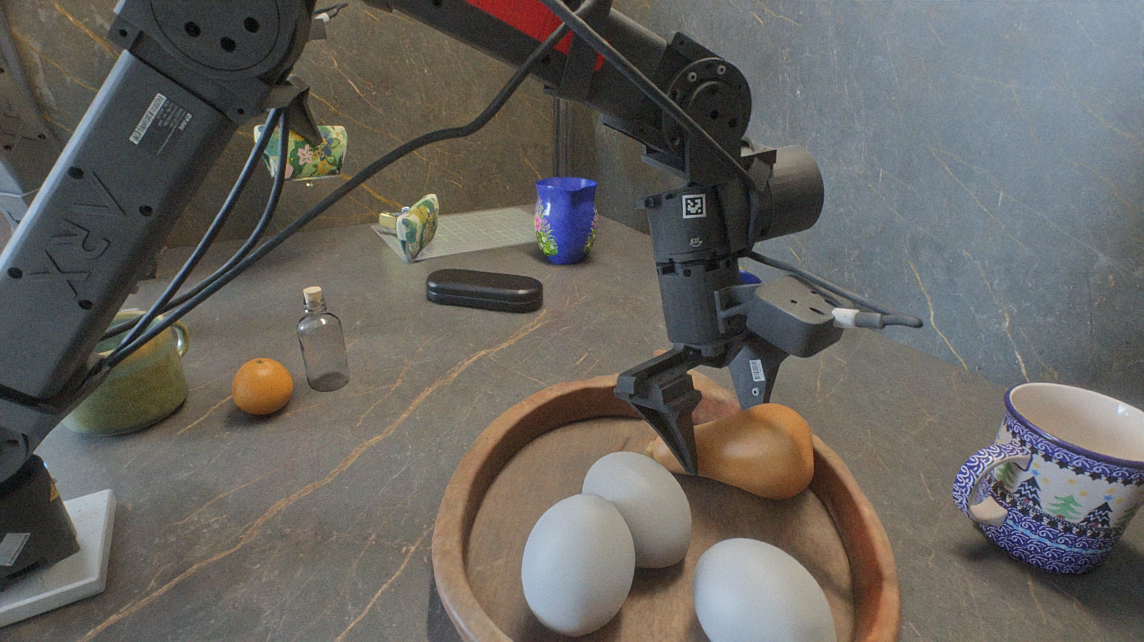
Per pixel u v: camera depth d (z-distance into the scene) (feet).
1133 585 1.238
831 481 1.386
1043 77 1.705
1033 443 1.199
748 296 1.251
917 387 1.954
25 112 1.763
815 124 2.370
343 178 3.380
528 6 0.972
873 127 2.168
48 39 2.529
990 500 1.312
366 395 1.835
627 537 1.040
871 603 1.075
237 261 1.302
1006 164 1.830
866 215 2.265
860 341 2.255
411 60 3.328
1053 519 1.206
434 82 3.441
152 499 1.403
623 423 1.681
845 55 2.201
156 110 0.876
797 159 1.284
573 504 1.046
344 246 3.153
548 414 1.617
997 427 1.754
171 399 1.676
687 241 1.251
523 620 1.098
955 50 1.884
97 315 0.977
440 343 2.163
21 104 1.751
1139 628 1.145
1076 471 1.147
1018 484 1.245
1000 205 1.868
